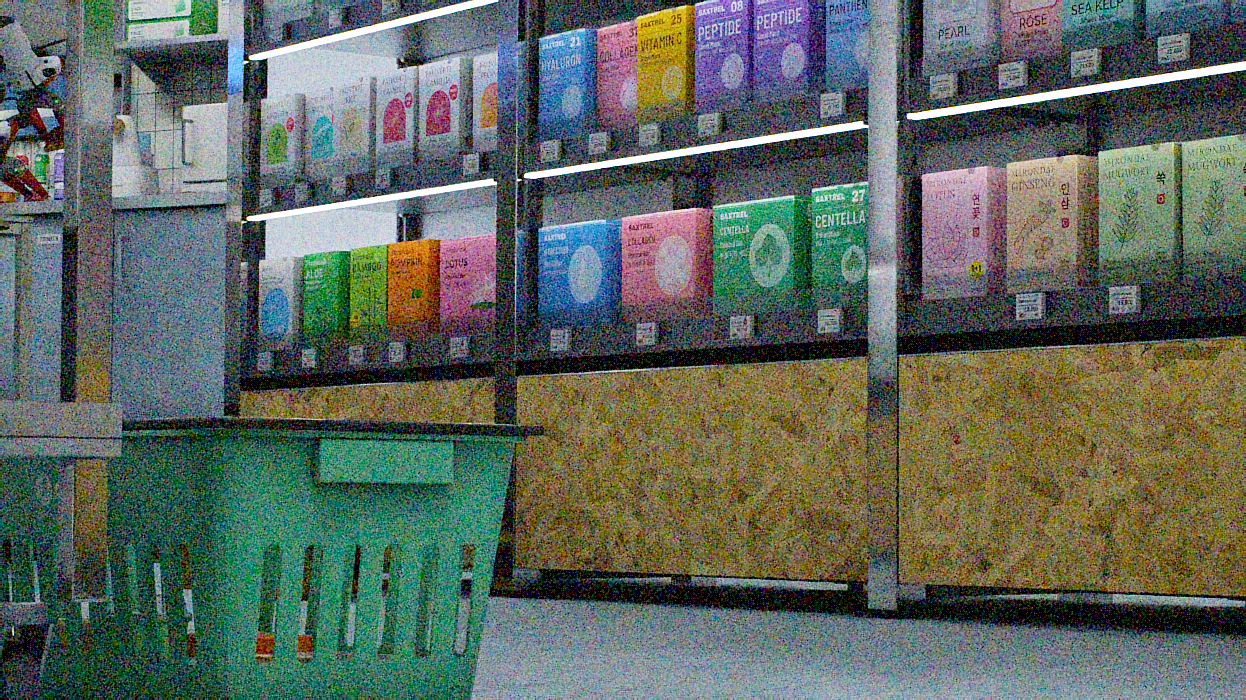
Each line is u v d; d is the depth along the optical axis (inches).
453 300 191.72
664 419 170.62
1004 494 147.11
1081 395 142.94
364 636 80.47
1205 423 136.28
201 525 77.72
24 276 261.30
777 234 164.39
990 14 151.16
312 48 217.26
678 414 169.53
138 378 272.90
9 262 280.87
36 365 278.69
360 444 79.41
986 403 148.41
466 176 188.97
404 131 197.45
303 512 78.72
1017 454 146.44
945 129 169.50
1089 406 142.46
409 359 195.00
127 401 273.37
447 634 82.46
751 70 167.39
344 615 89.39
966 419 149.58
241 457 77.31
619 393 174.36
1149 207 141.16
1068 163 145.81
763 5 166.58
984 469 148.36
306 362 205.35
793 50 164.19
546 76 183.78
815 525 159.09
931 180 154.01
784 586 210.67
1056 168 146.47
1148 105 158.76
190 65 300.93
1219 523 135.36
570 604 172.43
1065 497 143.58
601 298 178.01
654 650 120.52
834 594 193.42
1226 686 99.04
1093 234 145.92
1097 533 141.72
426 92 195.81
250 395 211.48
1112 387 141.25
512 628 140.18
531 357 182.16
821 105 160.17
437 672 82.33
